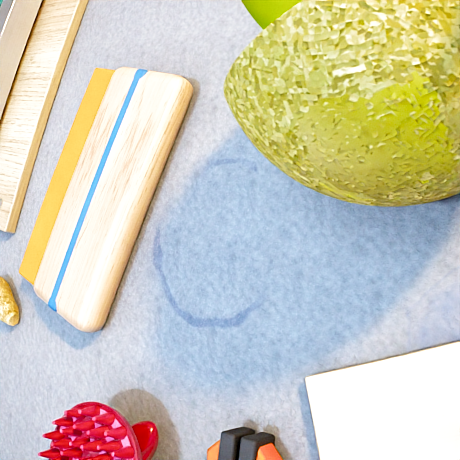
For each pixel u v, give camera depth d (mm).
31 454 392
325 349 266
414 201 181
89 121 401
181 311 328
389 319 249
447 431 213
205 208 334
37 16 517
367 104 138
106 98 381
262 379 284
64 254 372
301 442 262
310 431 260
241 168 324
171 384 321
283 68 147
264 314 292
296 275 285
